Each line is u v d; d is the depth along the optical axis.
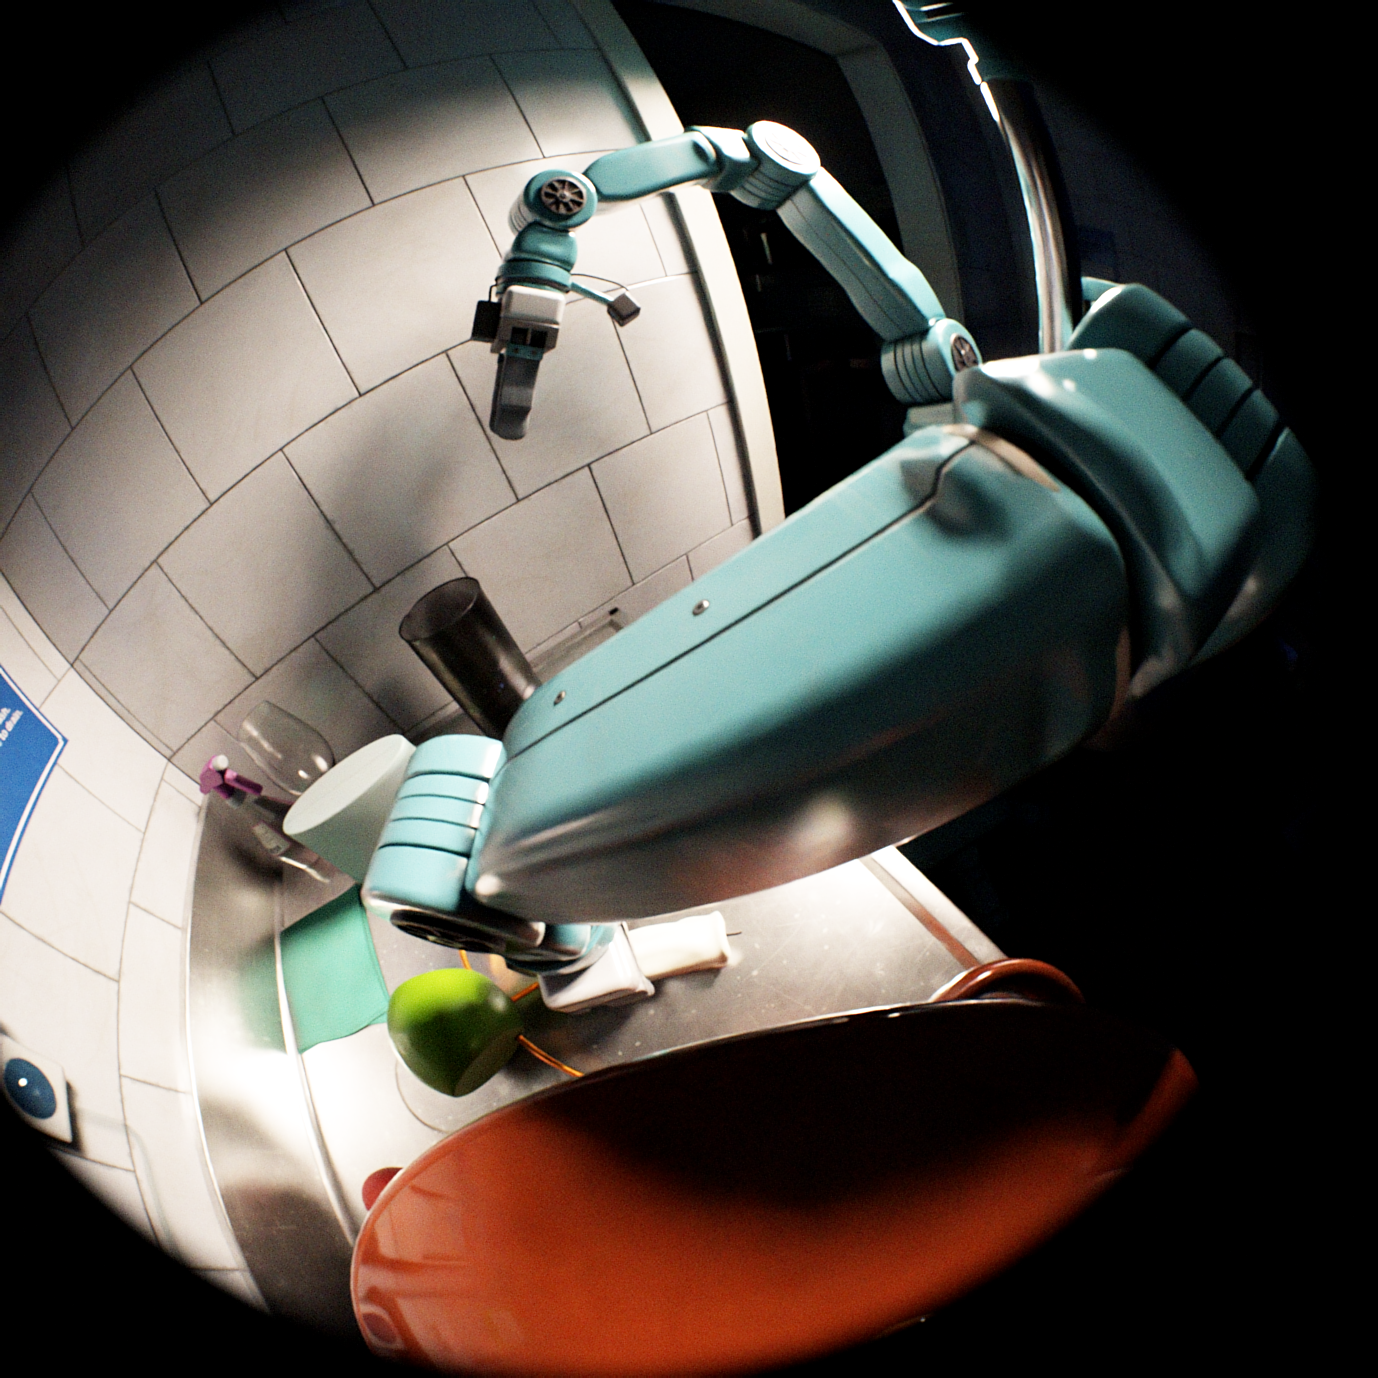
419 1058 0.199
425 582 0.500
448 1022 0.220
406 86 0.146
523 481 0.494
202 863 0.359
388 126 0.180
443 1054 0.201
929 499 0.054
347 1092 0.244
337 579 0.444
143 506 0.279
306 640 0.458
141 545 0.294
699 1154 0.052
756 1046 0.073
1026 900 0.672
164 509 0.296
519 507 0.509
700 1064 0.074
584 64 0.183
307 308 0.278
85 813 0.226
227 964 0.294
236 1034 0.232
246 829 0.480
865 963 0.239
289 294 0.260
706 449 0.585
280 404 0.319
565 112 0.234
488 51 0.137
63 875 0.158
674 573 0.676
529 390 0.315
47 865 0.143
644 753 0.070
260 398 0.304
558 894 0.091
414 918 0.111
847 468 1.926
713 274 0.426
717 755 0.060
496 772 0.112
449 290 0.336
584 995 0.176
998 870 0.775
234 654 0.414
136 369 0.203
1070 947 0.503
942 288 0.657
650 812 0.066
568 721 0.095
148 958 0.207
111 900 0.205
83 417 0.185
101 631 0.295
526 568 0.556
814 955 0.261
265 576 0.397
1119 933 0.415
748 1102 0.061
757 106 0.851
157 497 0.285
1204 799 0.384
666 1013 0.267
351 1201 0.135
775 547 0.078
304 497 0.381
